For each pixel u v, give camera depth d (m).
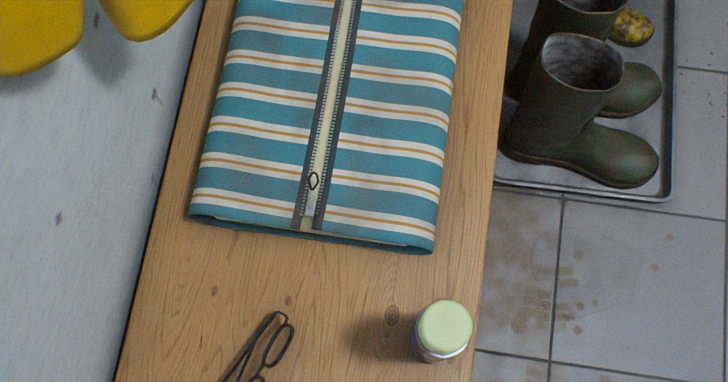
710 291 1.278
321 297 0.835
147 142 0.842
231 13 0.941
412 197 0.803
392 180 0.810
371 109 0.838
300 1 0.881
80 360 0.742
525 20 1.435
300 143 0.830
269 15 0.874
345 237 0.826
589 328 1.266
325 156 0.824
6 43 0.465
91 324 0.757
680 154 1.350
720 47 1.408
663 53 1.406
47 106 0.607
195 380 0.813
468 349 0.814
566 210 1.326
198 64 0.922
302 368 0.813
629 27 1.381
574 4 1.160
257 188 0.816
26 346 0.628
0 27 0.452
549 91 1.036
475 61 0.912
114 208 0.774
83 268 0.719
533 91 1.072
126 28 0.554
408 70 0.850
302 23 0.873
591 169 1.308
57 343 0.686
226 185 0.814
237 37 0.871
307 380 0.809
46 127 0.610
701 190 1.330
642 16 1.389
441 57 0.854
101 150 0.723
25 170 0.587
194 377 0.814
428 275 0.838
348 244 0.850
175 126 0.930
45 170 0.619
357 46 0.860
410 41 0.859
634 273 1.291
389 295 0.833
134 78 0.779
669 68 1.382
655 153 1.299
